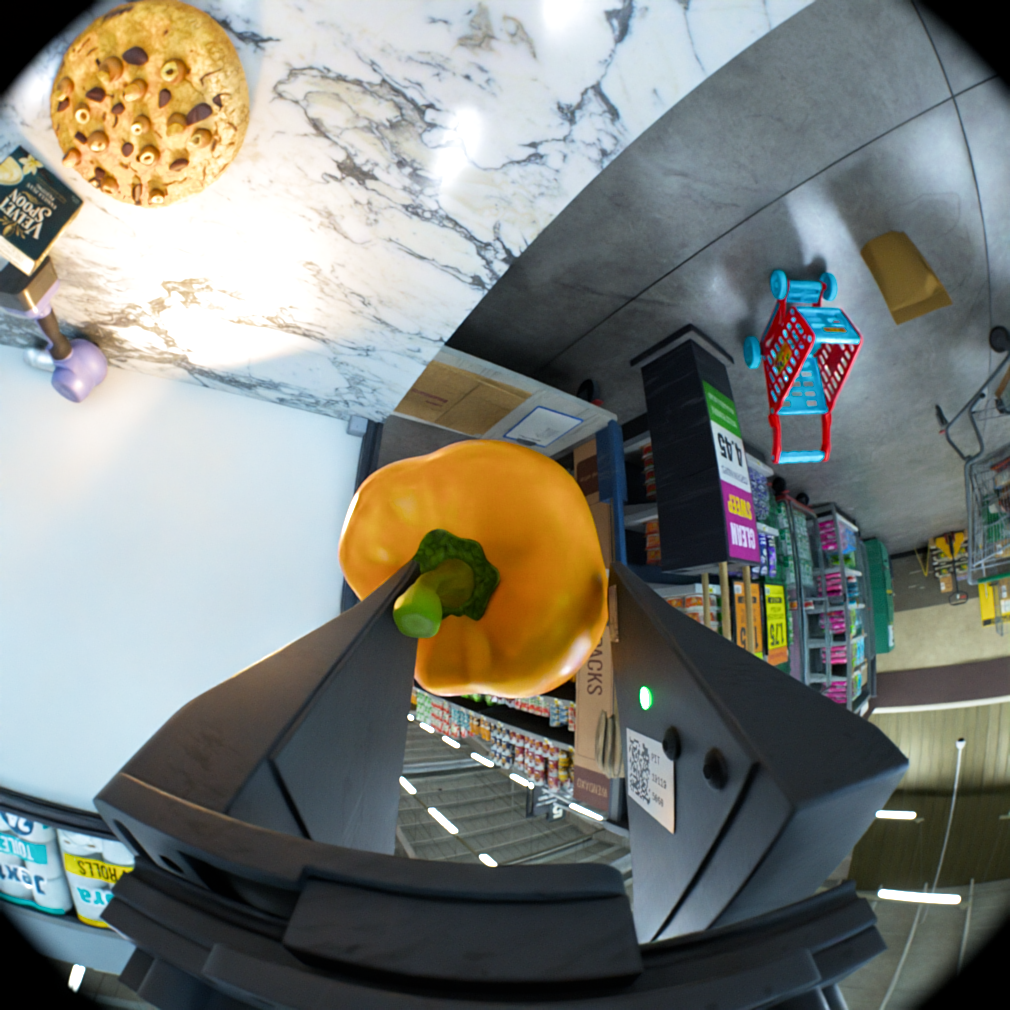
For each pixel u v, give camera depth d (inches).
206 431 21.81
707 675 2.15
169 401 20.62
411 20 5.75
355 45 6.23
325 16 5.17
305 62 6.40
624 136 9.22
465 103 8.41
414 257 14.40
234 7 4.04
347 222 12.45
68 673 13.65
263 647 21.07
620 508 61.35
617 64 6.95
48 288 9.79
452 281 15.74
